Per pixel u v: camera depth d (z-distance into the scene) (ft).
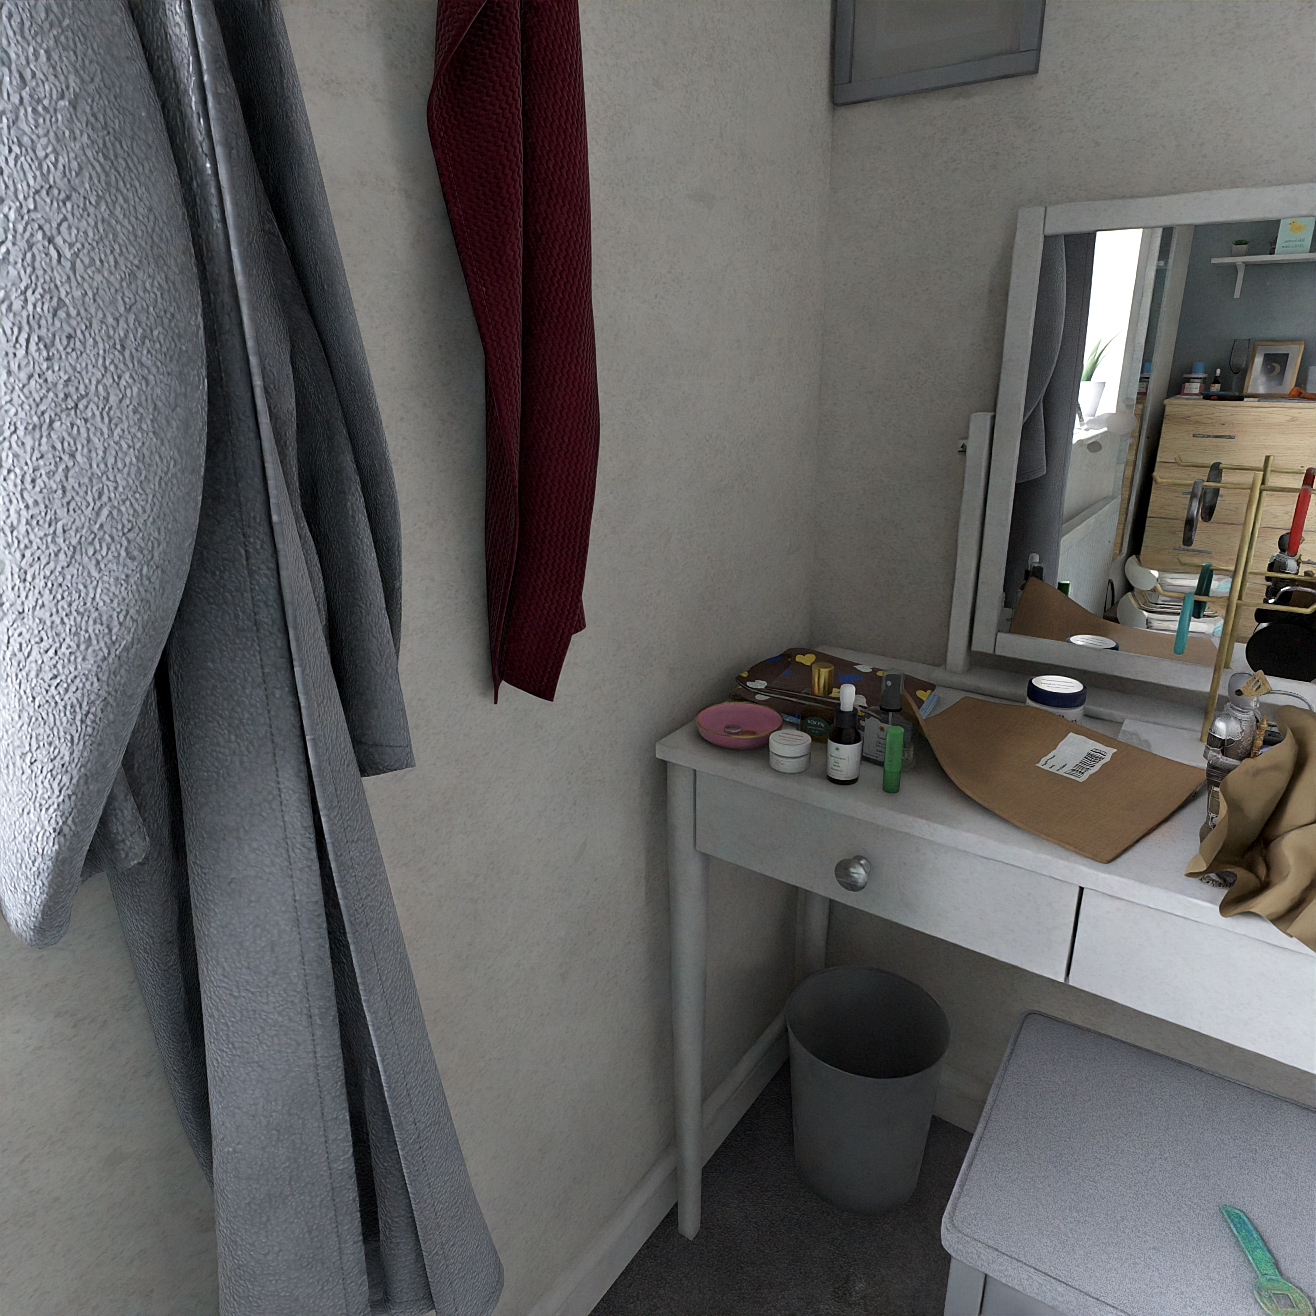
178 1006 1.902
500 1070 3.103
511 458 2.277
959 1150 4.580
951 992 4.578
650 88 2.810
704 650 3.695
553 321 2.252
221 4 1.569
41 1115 1.873
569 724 3.063
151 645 1.426
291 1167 1.850
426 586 2.447
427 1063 2.020
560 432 2.345
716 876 4.150
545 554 2.452
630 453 3.063
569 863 3.208
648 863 3.644
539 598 2.499
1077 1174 2.765
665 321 3.086
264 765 1.630
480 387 2.473
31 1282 1.920
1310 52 2.849
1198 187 3.106
